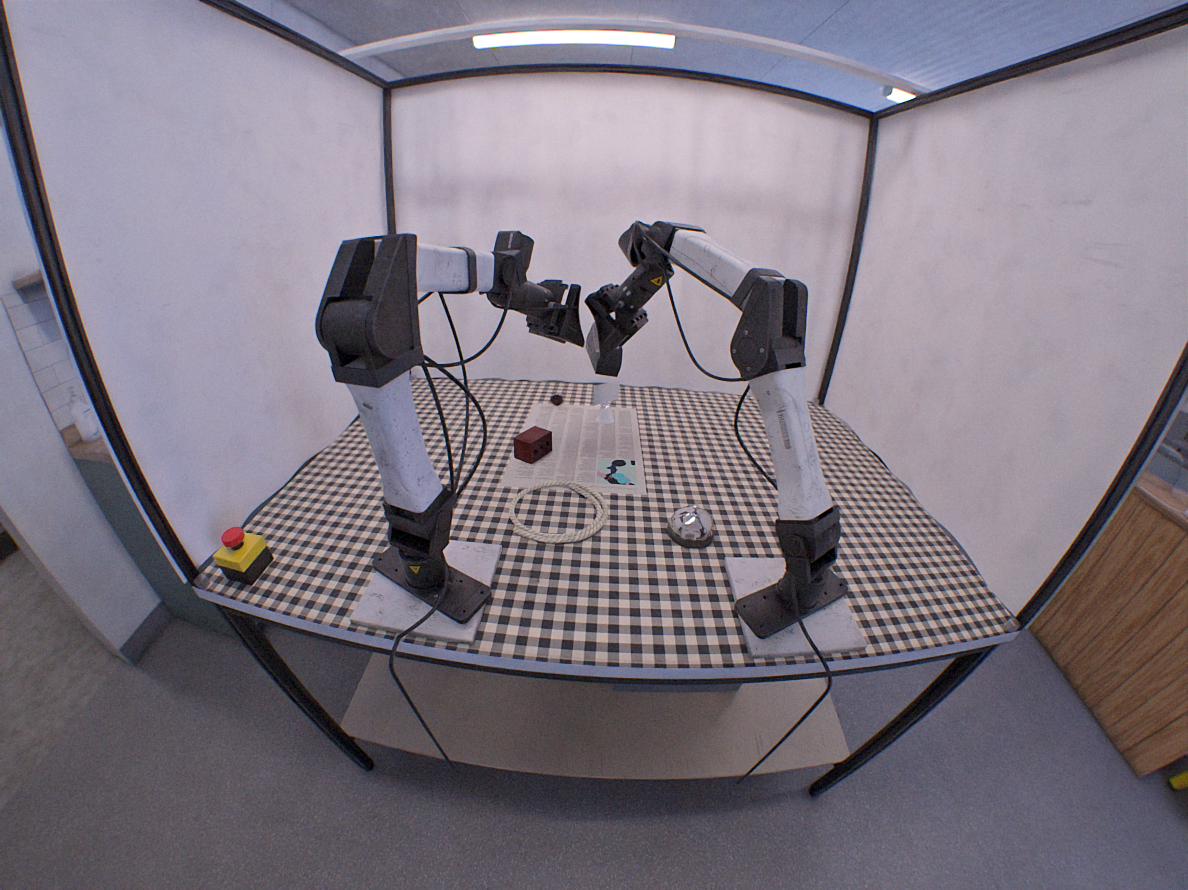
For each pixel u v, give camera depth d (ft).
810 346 3.974
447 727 3.071
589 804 3.108
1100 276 1.067
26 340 2.037
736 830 2.821
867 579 1.952
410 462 1.484
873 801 2.827
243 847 2.142
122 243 1.075
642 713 3.302
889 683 4.019
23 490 2.120
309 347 2.658
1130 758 2.112
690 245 1.783
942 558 2.056
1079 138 0.982
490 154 3.210
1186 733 1.618
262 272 2.077
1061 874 1.577
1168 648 2.070
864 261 3.294
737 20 5.562
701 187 3.283
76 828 1.593
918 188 2.366
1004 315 1.749
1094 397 1.172
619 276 3.788
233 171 1.595
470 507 2.440
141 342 1.298
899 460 2.872
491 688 3.460
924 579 1.916
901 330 2.835
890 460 3.009
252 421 2.172
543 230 3.576
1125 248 0.906
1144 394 0.915
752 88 2.693
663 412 3.762
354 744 2.923
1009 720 3.166
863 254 3.293
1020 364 1.679
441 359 4.307
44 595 3.628
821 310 3.766
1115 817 1.746
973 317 2.038
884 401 3.113
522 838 2.789
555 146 3.166
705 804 3.076
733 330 3.953
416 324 1.257
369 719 3.016
